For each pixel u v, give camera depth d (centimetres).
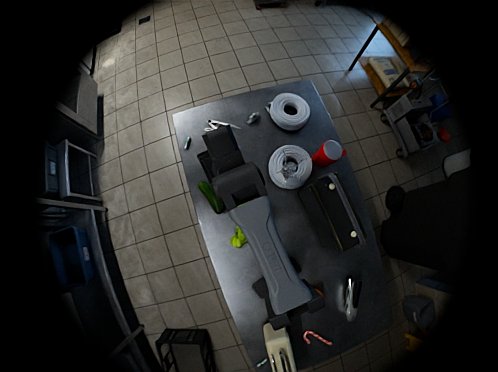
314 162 77.0
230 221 72.9
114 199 159.1
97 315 121.2
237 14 196.6
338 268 72.2
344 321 69.2
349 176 77.5
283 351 52.6
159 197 161.5
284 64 186.1
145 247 155.1
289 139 78.3
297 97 75.3
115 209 157.9
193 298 151.4
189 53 183.9
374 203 169.7
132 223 157.2
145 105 172.9
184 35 188.1
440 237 93.3
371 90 187.9
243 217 27.7
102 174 161.5
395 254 147.6
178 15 194.1
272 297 26.6
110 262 151.0
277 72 184.0
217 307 151.3
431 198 107.4
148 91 175.3
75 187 158.1
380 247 164.3
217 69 181.6
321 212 59.6
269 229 27.8
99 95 173.1
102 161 163.2
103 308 122.7
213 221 72.6
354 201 76.2
